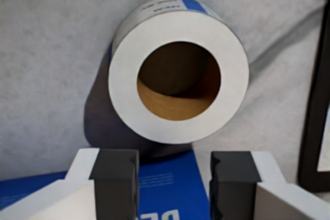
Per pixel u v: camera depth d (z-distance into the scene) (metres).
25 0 0.189
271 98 0.224
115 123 0.222
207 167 0.241
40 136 0.221
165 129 0.192
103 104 0.216
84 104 0.215
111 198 0.088
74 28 0.197
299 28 0.208
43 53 0.201
